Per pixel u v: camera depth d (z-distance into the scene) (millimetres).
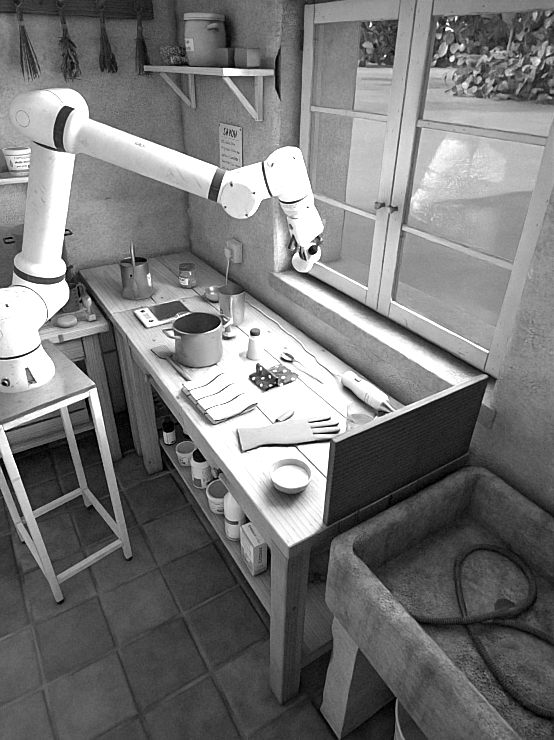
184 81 2361
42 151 1384
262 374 1678
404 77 1383
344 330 1784
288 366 1779
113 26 2153
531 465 1270
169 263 2649
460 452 1372
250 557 1759
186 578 2000
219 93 2090
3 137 2134
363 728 1553
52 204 1474
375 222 1639
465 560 1281
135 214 2590
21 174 2110
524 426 1244
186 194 2699
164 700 1615
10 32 1976
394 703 1617
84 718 1557
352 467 1108
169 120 2474
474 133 1252
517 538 1274
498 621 1122
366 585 1041
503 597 1192
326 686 1500
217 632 1811
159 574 2012
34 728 1528
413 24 1313
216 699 1617
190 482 2183
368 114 1541
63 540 2141
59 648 1744
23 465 2529
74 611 1865
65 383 1602
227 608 1893
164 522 2240
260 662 1723
